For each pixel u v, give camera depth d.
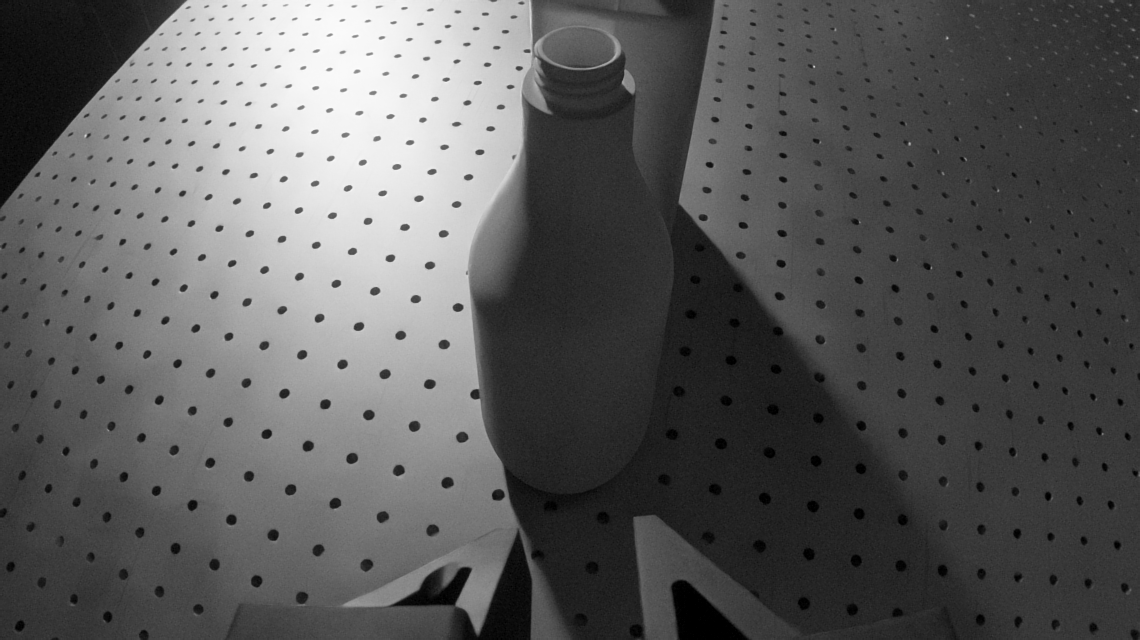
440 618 0.075
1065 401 0.347
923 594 0.289
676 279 0.393
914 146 0.469
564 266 0.218
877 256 0.406
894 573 0.296
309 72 0.507
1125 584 0.283
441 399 0.349
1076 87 0.544
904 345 0.369
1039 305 0.388
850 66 0.523
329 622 0.075
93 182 0.448
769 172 0.445
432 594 0.100
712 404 0.349
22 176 1.594
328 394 0.349
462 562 0.106
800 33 0.548
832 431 0.340
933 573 0.295
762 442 0.337
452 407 0.346
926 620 0.064
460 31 0.535
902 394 0.356
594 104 0.196
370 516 0.313
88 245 0.408
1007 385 0.354
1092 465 0.322
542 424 0.260
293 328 0.372
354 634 0.073
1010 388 0.353
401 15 0.552
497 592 0.095
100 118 0.489
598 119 0.194
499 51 0.518
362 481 0.323
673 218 0.333
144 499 0.311
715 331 0.373
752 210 0.424
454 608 0.076
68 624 0.269
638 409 0.277
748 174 0.448
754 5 0.571
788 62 0.520
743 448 0.335
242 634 0.074
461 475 0.326
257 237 0.409
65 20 2.111
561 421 0.256
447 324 0.374
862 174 0.448
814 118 0.481
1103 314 0.385
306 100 0.486
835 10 0.577
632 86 0.203
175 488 0.316
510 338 0.227
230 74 0.512
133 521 0.304
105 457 0.322
